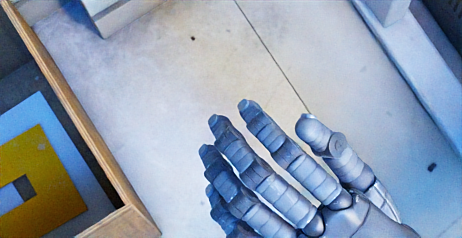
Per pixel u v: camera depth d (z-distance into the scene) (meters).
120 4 1.738
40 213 1.770
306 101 1.806
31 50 1.460
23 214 1.770
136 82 1.819
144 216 1.536
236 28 1.830
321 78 1.812
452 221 1.766
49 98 1.808
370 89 1.807
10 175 1.782
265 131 0.636
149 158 1.796
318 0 1.835
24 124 1.799
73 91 1.819
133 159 1.797
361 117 1.799
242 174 0.636
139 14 1.821
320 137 0.630
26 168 1.783
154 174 1.791
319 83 1.811
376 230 0.645
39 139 1.791
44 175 1.780
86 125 1.511
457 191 1.775
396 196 1.776
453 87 1.764
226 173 0.648
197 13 1.836
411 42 1.778
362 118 1.799
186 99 1.812
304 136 0.628
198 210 1.780
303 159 0.630
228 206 0.644
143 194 1.786
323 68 1.815
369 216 0.642
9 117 1.801
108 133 1.805
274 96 1.809
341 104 1.804
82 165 1.785
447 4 1.708
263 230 0.643
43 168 1.782
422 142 1.790
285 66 1.817
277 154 0.631
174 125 1.805
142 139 1.802
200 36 1.829
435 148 1.788
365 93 1.806
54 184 1.777
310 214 0.635
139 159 1.796
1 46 1.691
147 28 1.834
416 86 1.766
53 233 1.767
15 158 1.786
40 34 1.837
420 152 1.787
